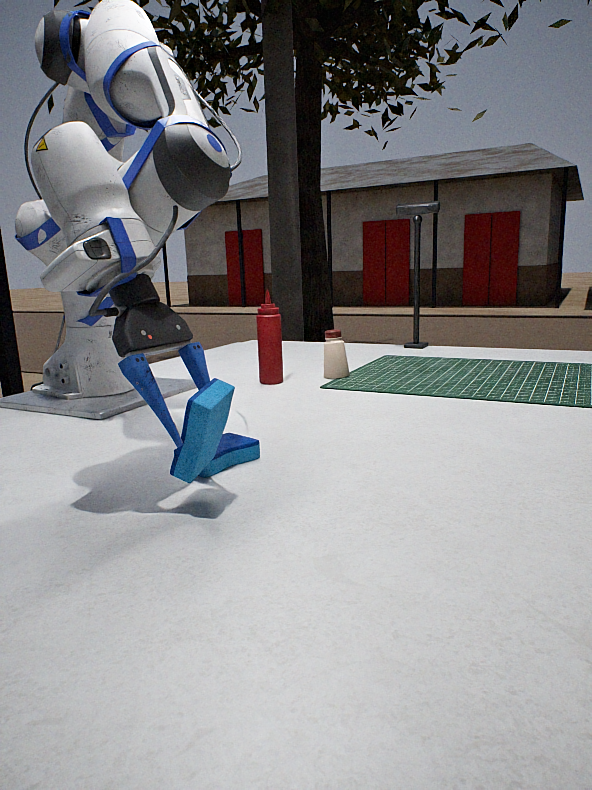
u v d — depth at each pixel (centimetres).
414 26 499.7
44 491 69.3
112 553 53.5
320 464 75.3
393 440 84.3
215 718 33.5
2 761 31.0
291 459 77.6
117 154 105.1
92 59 76.1
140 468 76.2
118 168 69.0
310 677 36.5
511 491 64.4
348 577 48.0
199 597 45.8
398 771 29.6
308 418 98.0
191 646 39.9
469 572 48.1
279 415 100.7
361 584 46.9
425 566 49.3
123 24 76.9
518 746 30.8
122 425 97.8
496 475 69.3
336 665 37.5
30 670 38.1
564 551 51.0
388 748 31.0
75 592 47.2
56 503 65.6
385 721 32.8
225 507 62.9
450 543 53.1
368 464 74.7
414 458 76.3
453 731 31.9
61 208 59.8
